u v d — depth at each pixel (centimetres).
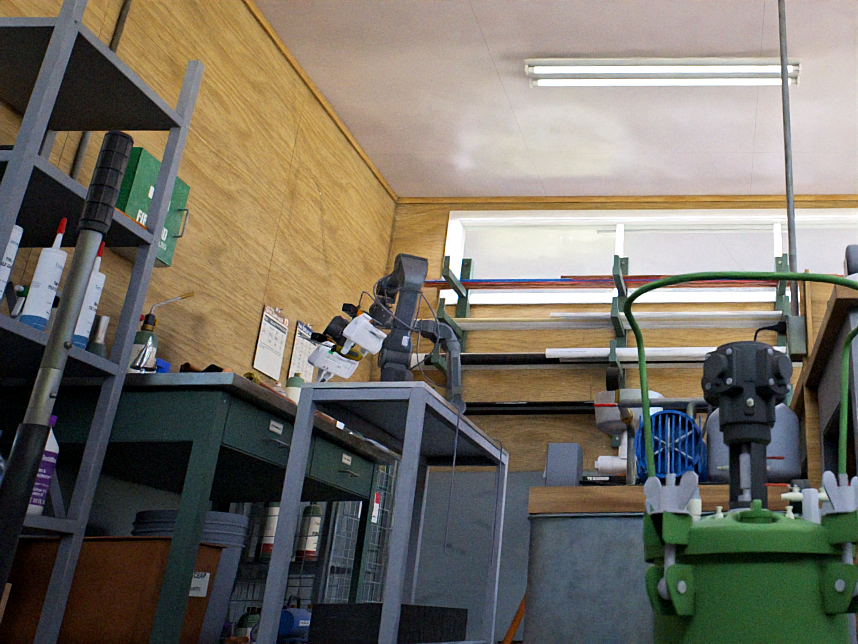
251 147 358.3
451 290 499.2
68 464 249.7
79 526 204.3
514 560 443.7
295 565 328.2
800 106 434.6
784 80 256.2
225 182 339.1
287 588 377.5
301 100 402.1
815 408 219.3
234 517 260.9
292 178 392.9
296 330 395.7
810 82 415.5
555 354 449.7
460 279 481.1
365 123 444.5
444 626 267.3
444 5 361.4
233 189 344.7
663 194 520.9
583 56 394.7
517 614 362.0
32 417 140.3
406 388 231.3
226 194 339.7
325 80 409.5
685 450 181.7
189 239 315.6
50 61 198.1
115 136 159.7
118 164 158.7
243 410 236.8
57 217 215.6
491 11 365.3
